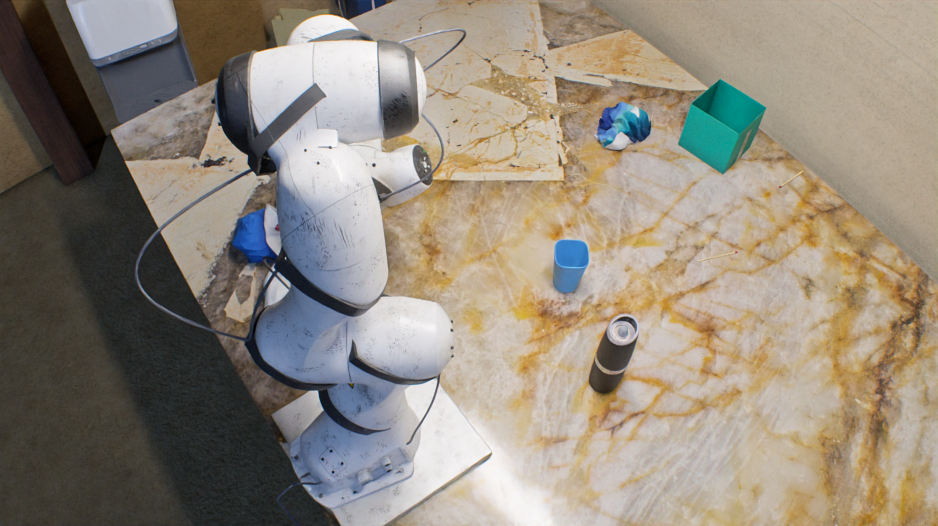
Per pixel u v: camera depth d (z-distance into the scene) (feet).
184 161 5.061
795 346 4.190
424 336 2.764
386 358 2.749
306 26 2.485
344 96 2.182
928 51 3.885
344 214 2.201
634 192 4.906
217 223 4.719
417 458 3.731
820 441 3.815
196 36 8.534
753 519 3.562
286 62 2.177
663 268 4.530
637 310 4.345
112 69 5.819
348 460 3.429
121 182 8.192
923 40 3.878
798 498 3.620
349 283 2.397
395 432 3.438
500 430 3.886
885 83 4.305
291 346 2.690
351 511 3.553
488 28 5.984
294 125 2.200
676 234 4.694
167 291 7.279
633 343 3.548
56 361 6.747
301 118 2.192
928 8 3.729
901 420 3.871
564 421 3.918
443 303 4.366
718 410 3.948
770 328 4.267
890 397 3.965
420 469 3.695
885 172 4.664
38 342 6.870
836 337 4.224
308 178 2.144
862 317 4.309
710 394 4.008
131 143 5.181
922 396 3.960
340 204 2.175
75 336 6.929
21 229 7.765
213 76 9.147
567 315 4.322
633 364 4.127
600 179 4.972
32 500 5.860
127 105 6.113
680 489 3.676
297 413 3.871
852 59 4.449
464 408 3.963
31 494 5.894
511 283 4.456
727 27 5.307
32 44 7.095
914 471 3.672
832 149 5.007
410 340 2.750
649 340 4.221
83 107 8.140
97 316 7.079
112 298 7.215
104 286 7.304
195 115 5.351
